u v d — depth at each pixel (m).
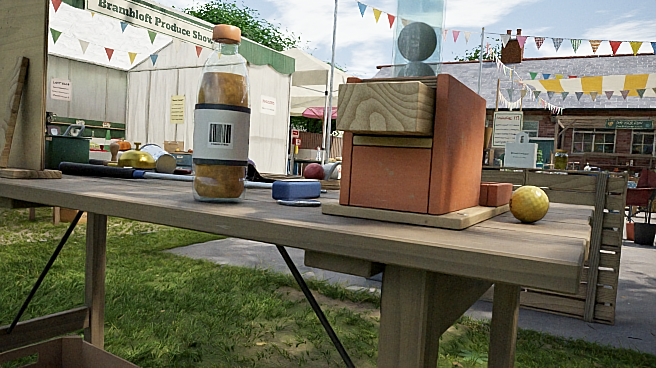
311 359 1.855
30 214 4.616
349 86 0.443
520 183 2.702
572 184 2.568
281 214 0.485
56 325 1.496
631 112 14.886
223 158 0.549
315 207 0.581
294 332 2.136
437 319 0.445
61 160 1.071
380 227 0.430
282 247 0.866
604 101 15.322
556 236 0.438
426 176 0.452
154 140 7.427
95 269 1.589
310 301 0.833
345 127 0.446
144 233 4.436
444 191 0.454
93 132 7.145
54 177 0.796
